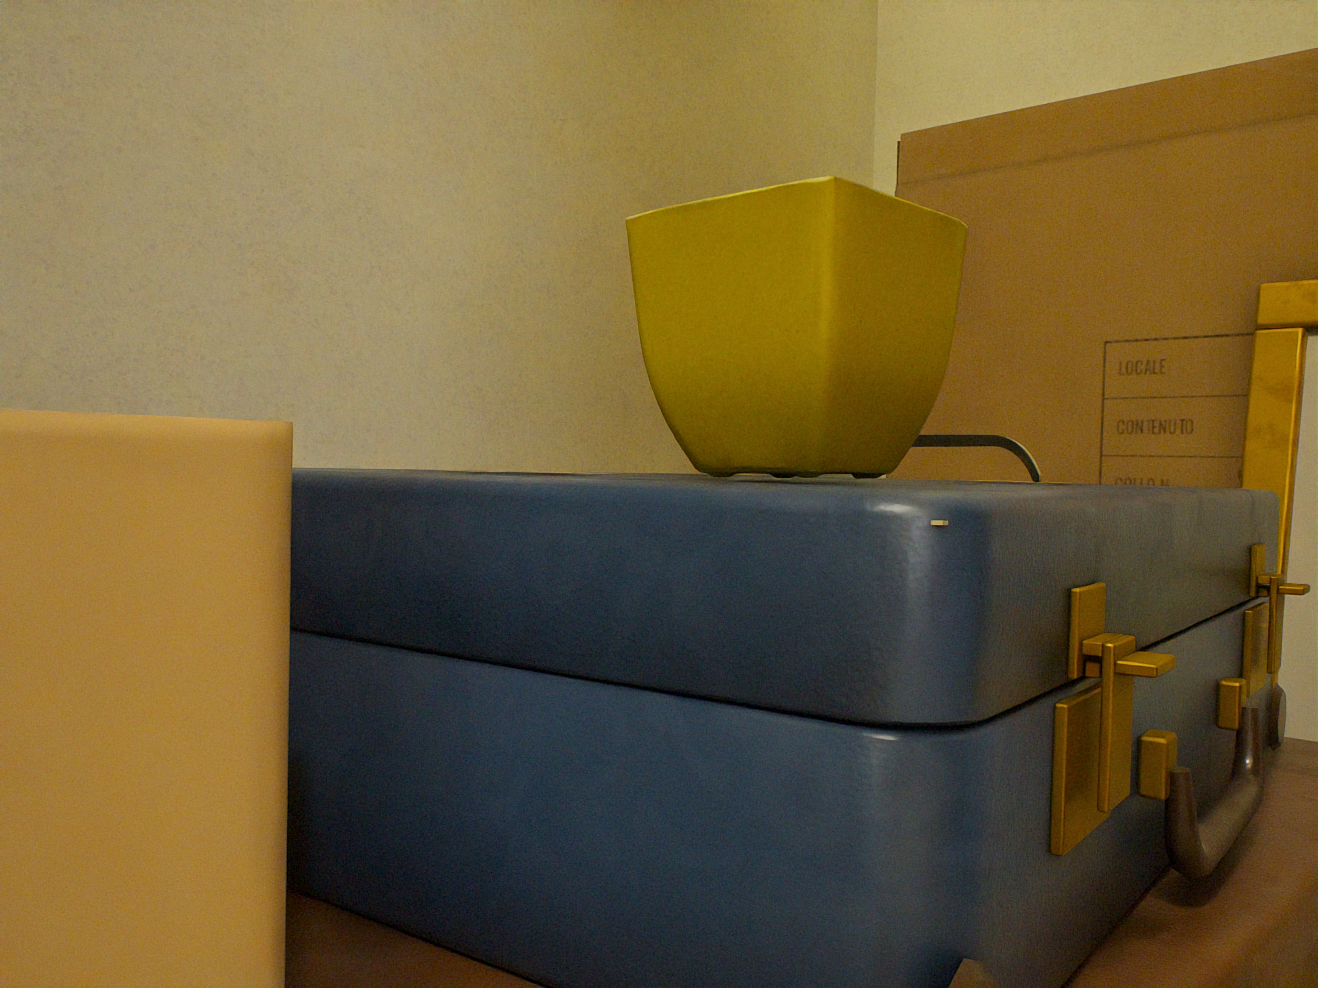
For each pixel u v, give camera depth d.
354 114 0.761
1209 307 0.872
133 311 0.661
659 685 0.309
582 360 0.919
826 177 0.337
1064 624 0.327
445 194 0.816
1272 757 0.642
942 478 1.026
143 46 0.659
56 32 0.625
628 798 0.315
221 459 0.198
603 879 0.321
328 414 0.755
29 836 0.181
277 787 0.208
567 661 0.328
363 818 0.381
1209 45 0.983
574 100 0.902
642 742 0.312
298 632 0.403
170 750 0.195
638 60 0.952
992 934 0.288
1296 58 0.830
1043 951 0.322
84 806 0.187
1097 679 0.357
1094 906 0.363
